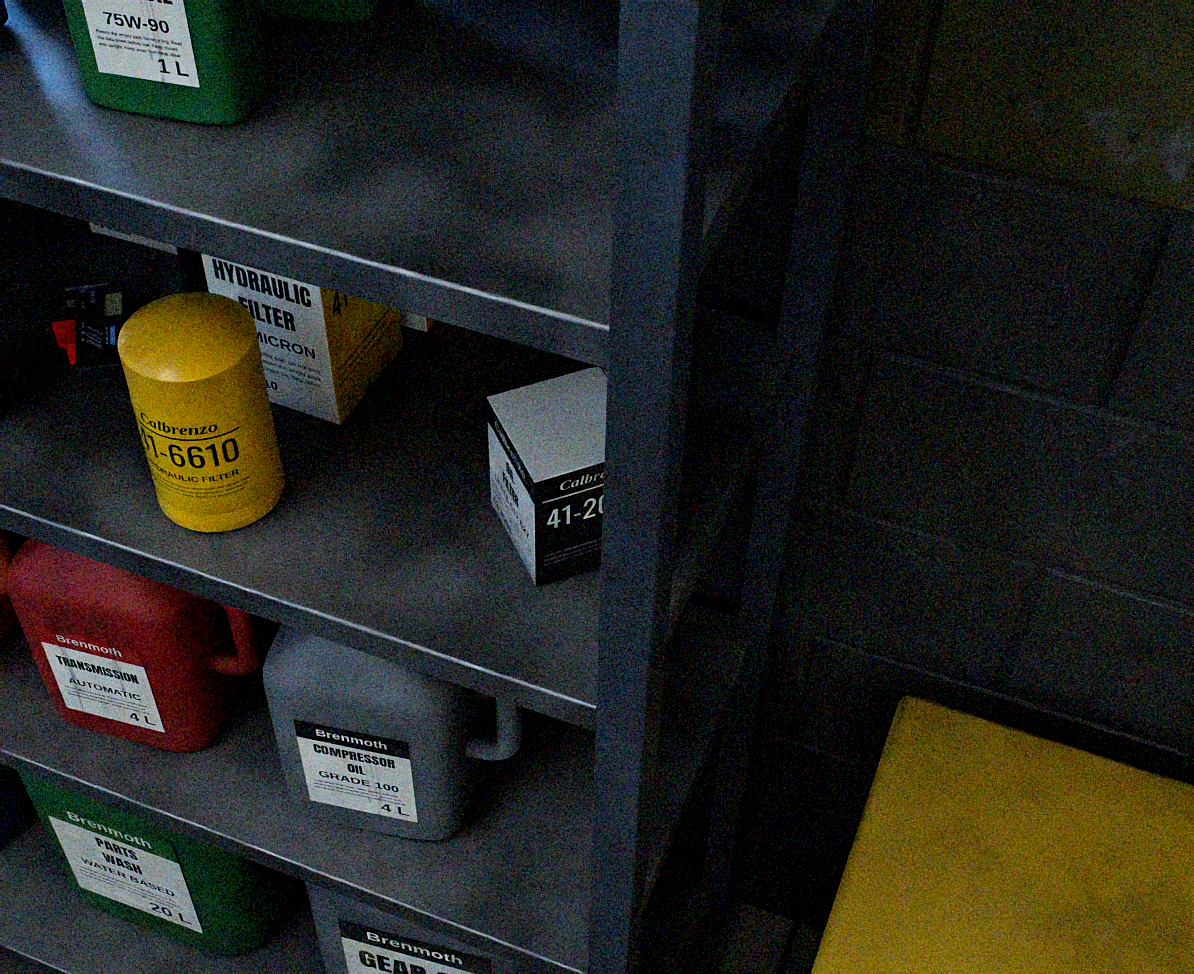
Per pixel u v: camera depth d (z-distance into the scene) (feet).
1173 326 3.986
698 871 6.575
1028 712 5.235
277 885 6.214
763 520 4.816
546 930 4.527
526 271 2.752
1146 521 4.469
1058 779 4.800
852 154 3.846
